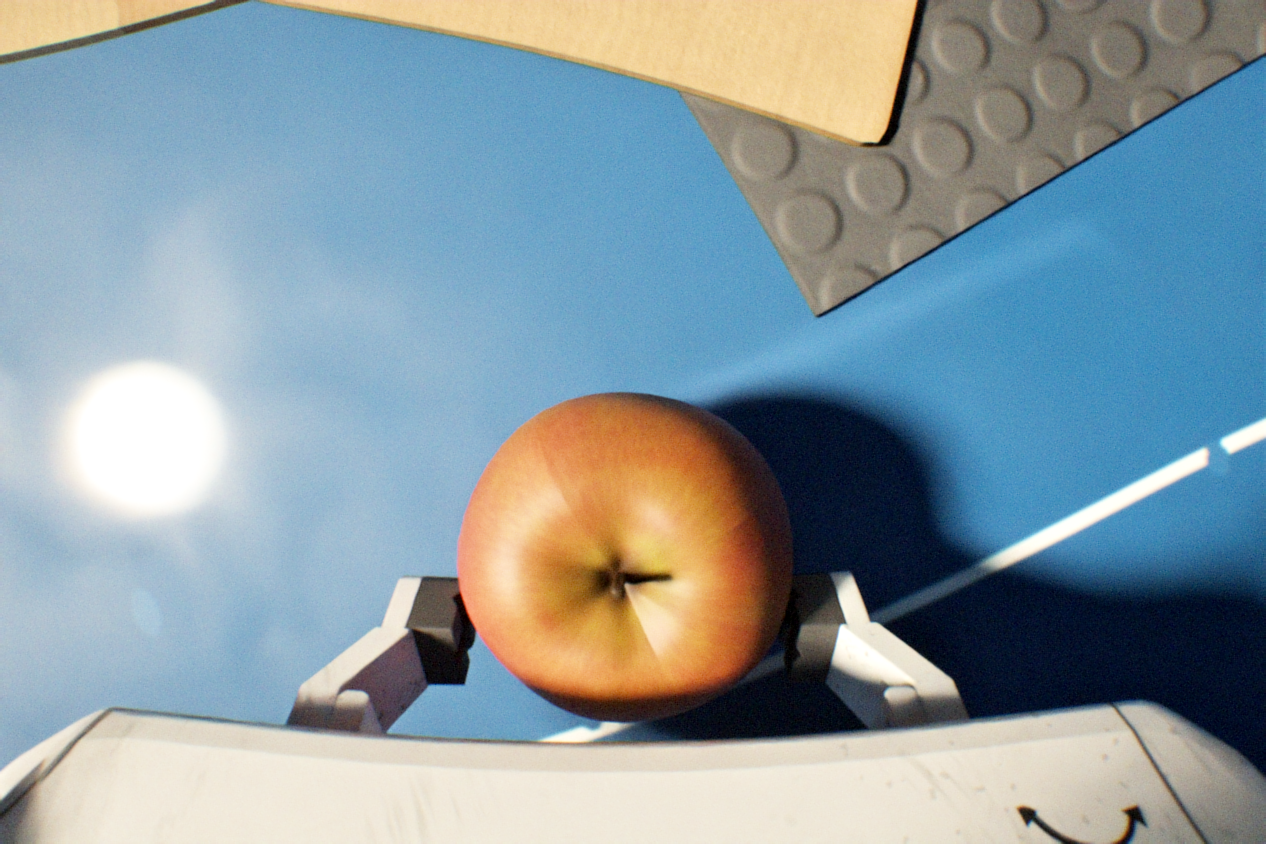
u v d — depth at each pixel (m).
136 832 0.082
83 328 0.192
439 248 0.184
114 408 0.191
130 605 0.191
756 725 0.179
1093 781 0.086
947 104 0.172
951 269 0.175
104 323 0.191
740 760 0.095
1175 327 0.170
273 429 0.187
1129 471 0.171
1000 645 0.174
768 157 0.176
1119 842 0.078
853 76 0.170
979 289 0.174
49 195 0.193
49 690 0.193
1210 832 0.079
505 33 0.174
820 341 0.177
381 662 0.123
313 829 0.084
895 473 0.176
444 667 0.136
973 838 0.081
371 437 0.185
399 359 0.185
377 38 0.185
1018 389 0.174
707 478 0.120
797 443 0.178
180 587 0.190
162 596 0.190
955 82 0.172
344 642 0.186
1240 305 0.169
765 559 0.121
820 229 0.175
